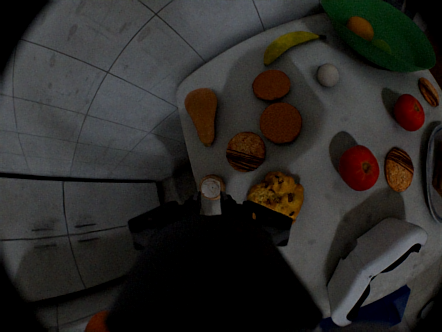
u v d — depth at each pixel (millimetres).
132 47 211
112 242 686
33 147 215
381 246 97
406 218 112
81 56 146
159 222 108
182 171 1255
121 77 273
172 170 1195
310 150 208
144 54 246
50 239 309
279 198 197
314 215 198
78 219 532
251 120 256
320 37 185
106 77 245
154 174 1132
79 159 482
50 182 414
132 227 83
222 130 281
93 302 310
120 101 348
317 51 199
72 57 130
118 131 473
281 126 218
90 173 656
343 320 84
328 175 193
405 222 89
